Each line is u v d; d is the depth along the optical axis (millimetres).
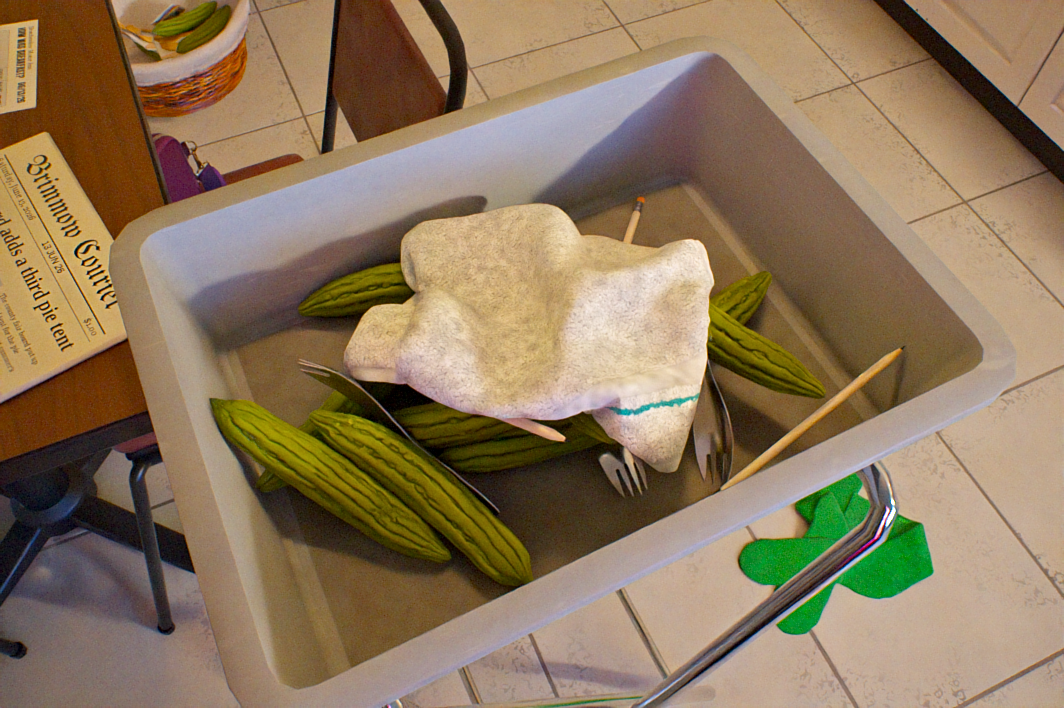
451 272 703
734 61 748
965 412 568
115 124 940
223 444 607
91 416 750
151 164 909
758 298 731
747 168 765
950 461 1555
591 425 605
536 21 2199
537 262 671
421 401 708
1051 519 1499
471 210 764
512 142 732
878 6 2247
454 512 616
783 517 1495
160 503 1498
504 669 1356
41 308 801
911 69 2117
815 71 2109
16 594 1410
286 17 2196
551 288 642
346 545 643
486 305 684
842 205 676
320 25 2181
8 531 1404
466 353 609
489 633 488
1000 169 1941
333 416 636
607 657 1367
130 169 905
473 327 634
